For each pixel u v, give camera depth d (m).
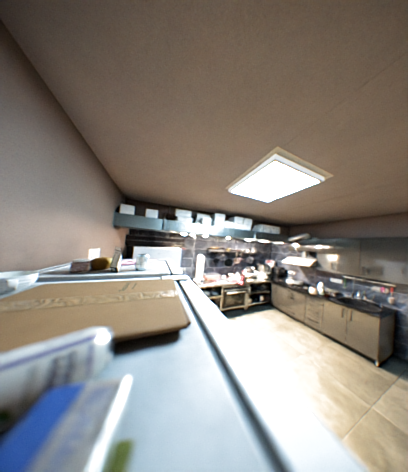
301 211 2.135
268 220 2.938
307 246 2.750
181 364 0.166
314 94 0.540
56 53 0.463
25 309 0.236
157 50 0.442
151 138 0.817
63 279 0.511
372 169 0.990
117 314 0.238
